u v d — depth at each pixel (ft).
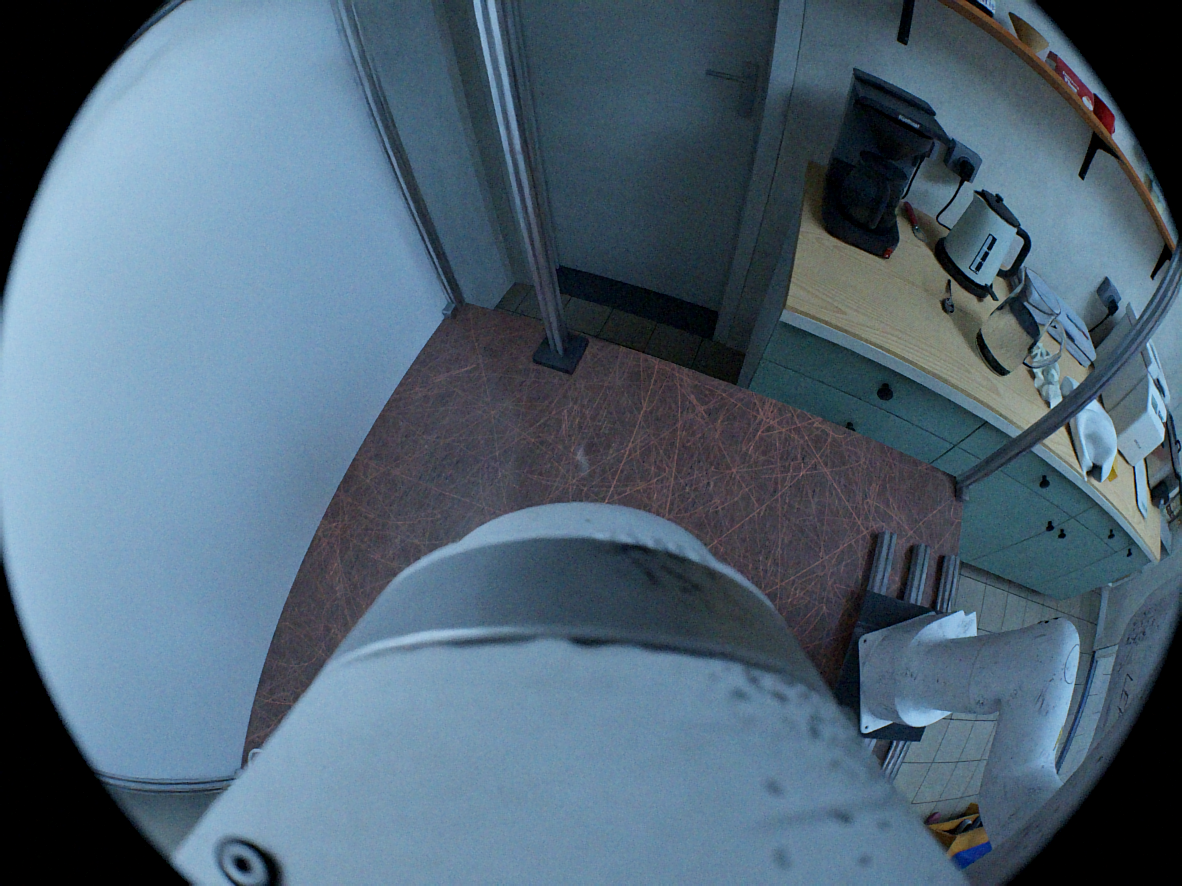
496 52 0.706
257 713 1.194
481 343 2.004
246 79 0.515
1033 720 0.333
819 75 2.009
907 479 1.583
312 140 0.910
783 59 2.034
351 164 1.126
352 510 1.662
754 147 3.325
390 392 1.897
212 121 0.506
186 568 0.896
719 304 5.563
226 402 1.010
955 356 1.853
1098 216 0.952
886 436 2.579
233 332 0.960
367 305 1.545
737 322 4.998
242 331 0.996
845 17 1.407
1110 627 2.024
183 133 0.431
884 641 1.175
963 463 2.309
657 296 5.900
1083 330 1.681
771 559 1.498
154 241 0.530
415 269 1.739
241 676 1.161
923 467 1.599
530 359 1.944
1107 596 2.555
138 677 0.533
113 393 0.532
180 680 0.775
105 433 0.516
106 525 0.522
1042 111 0.793
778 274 3.255
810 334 2.198
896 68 1.558
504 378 1.907
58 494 0.299
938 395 1.993
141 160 0.333
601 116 3.680
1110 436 1.161
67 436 0.347
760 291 4.389
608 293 5.965
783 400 2.844
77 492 0.394
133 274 0.497
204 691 0.905
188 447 0.879
